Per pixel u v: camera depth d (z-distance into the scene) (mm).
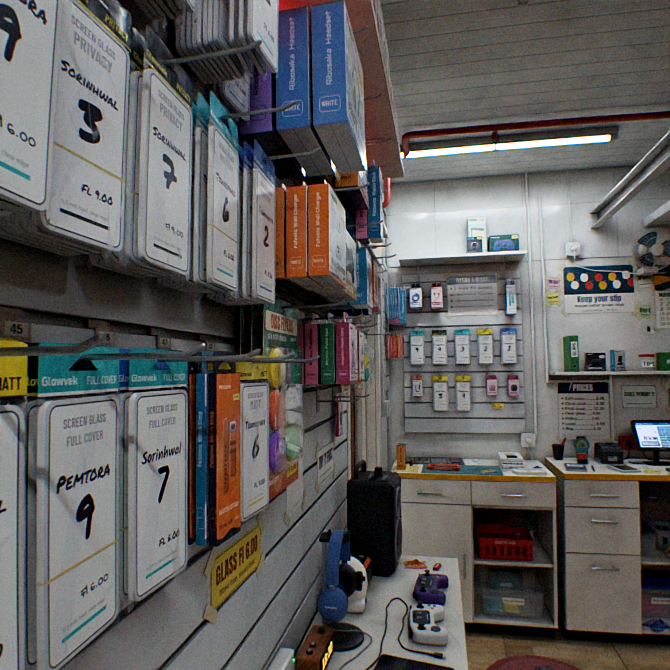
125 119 409
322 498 1347
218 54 466
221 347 740
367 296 1192
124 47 408
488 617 2641
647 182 2271
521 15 1707
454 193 3246
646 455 2911
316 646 985
